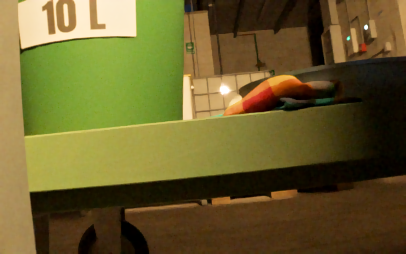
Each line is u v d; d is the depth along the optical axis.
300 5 9.024
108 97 0.528
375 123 0.408
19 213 0.315
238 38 10.749
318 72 0.622
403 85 0.601
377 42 4.798
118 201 0.455
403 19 4.129
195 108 5.116
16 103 0.332
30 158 0.409
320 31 10.744
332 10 6.091
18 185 0.320
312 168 0.455
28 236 0.326
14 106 0.328
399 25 4.180
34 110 0.531
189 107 2.604
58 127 0.523
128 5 0.536
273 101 0.417
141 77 0.548
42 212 0.455
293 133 0.408
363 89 0.604
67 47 0.518
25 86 0.535
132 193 0.455
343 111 0.409
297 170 0.455
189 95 2.611
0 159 0.294
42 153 0.409
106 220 0.984
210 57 7.286
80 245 0.992
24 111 0.540
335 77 0.613
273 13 9.443
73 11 0.515
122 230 0.988
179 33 0.615
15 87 0.333
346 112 0.409
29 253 0.323
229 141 0.408
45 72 0.522
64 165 0.408
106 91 0.527
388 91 0.600
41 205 0.455
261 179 0.455
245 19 9.716
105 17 0.524
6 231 0.289
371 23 4.792
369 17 4.872
